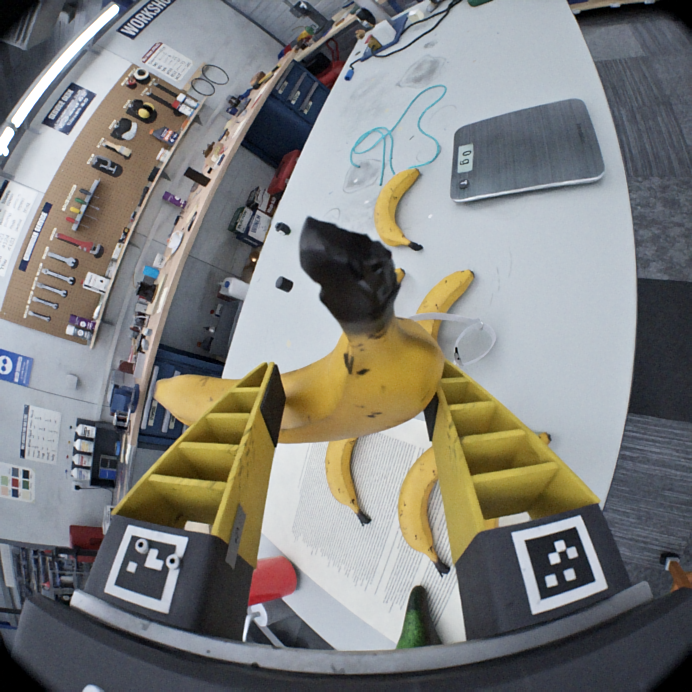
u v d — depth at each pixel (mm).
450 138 459
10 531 1228
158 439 1578
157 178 1844
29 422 1446
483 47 459
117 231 1807
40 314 1478
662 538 572
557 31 338
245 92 2159
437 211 440
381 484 380
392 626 298
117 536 54
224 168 1646
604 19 964
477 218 389
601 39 993
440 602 276
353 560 369
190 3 1644
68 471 1585
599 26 995
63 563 3684
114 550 51
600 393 242
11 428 1343
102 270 1773
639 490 687
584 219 286
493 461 83
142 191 1882
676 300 732
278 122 2079
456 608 261
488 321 346
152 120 1794
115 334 1895
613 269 255
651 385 752
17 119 886
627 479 728
